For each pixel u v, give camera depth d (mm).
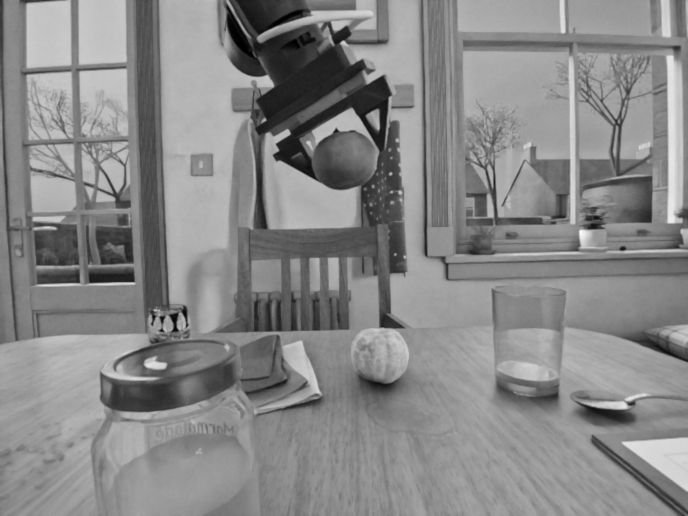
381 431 277
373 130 273
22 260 1536
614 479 209
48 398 342
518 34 1459
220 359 152
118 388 129
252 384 342
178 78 1324
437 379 378
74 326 1570
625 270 1371
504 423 283
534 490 204
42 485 214
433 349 482
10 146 1509
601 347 465
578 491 201
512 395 333
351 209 1360
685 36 1493
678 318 1401
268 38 241
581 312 1394
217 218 1355
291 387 339
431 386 361
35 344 537
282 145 322
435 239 1341
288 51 253
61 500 201
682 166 1500
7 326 1539
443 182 1341
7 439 266
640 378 358
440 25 1310
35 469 230
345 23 1306
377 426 285
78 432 279
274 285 1371
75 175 1526
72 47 1496
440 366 417
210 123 1335
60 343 542
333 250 1043
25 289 1544
